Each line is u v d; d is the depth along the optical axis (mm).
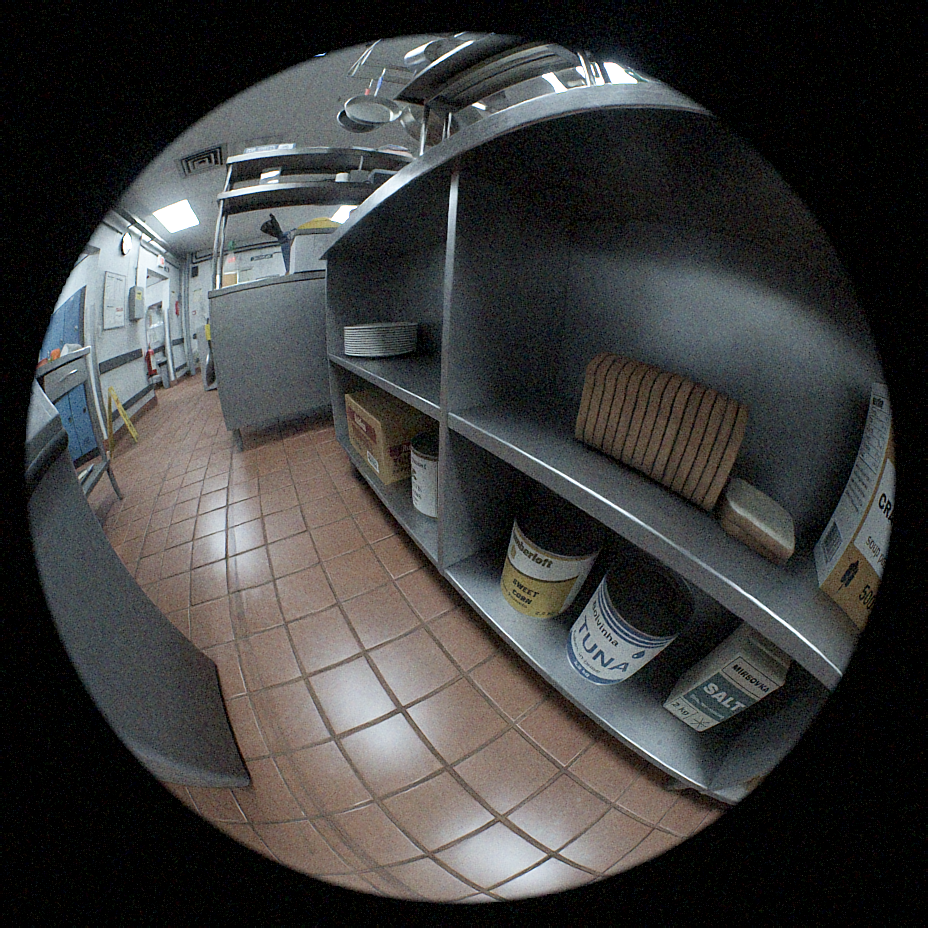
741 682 161
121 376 1351
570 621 469
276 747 288
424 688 488
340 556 799
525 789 278
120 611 156
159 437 1452
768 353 197
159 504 835
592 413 303
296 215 3057
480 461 499
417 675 514
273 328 1120
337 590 691
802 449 181
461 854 136
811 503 171
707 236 196
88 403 463
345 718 398
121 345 1246
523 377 472
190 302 3264
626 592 328
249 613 564
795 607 97
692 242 221
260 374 1184
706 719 195
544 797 254
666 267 278
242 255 3527
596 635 334
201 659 345
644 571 358
